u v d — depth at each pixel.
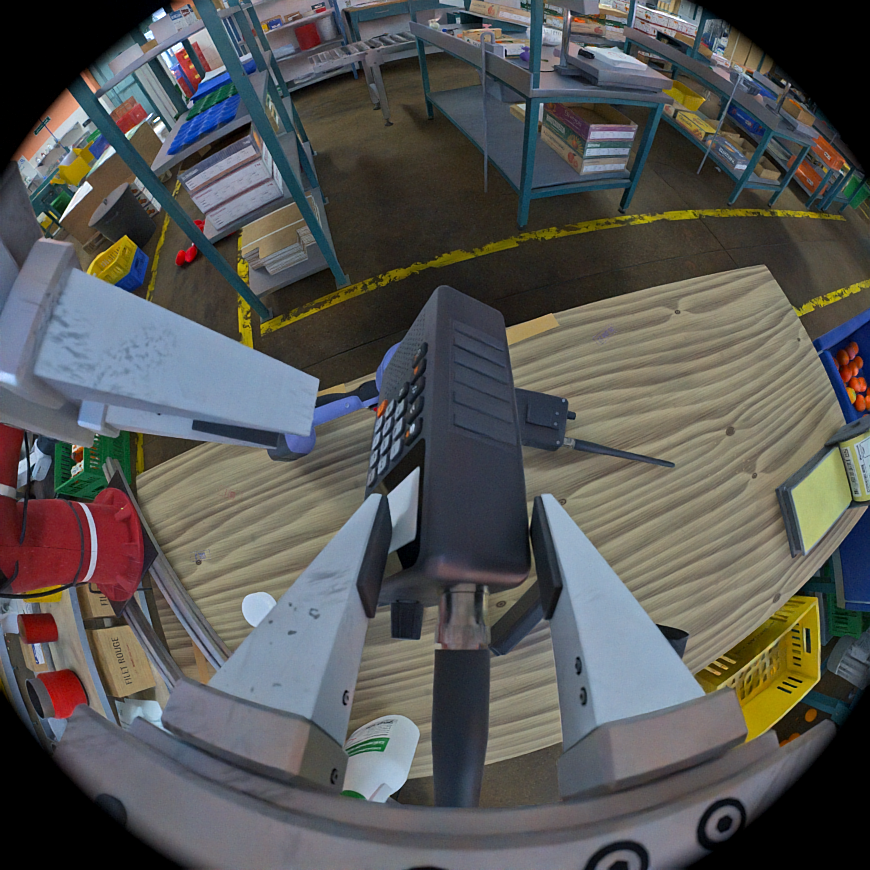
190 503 0.496
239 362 0.073
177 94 0.785
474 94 1.707
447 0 0.773
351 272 1.622
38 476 1.260
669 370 0.472
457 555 0.083
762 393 0.442
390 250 1.634
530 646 0.398
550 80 0.849
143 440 1.526
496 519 0.094
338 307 1.572
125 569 0.424
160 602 0.455
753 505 0.401
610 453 0.434
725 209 1.570
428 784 0.981
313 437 0.475
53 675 0.582
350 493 0.474
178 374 0.061
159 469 0.519
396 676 0.403
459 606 0.083
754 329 0.472
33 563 0.232
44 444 1.266
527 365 0.496
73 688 0.624
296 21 1.571
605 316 0.505
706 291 0.501
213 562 0.467
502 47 0.818
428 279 1.560
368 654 0.414
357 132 2.046
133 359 0.053
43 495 1.338
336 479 0.481
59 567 0.286
